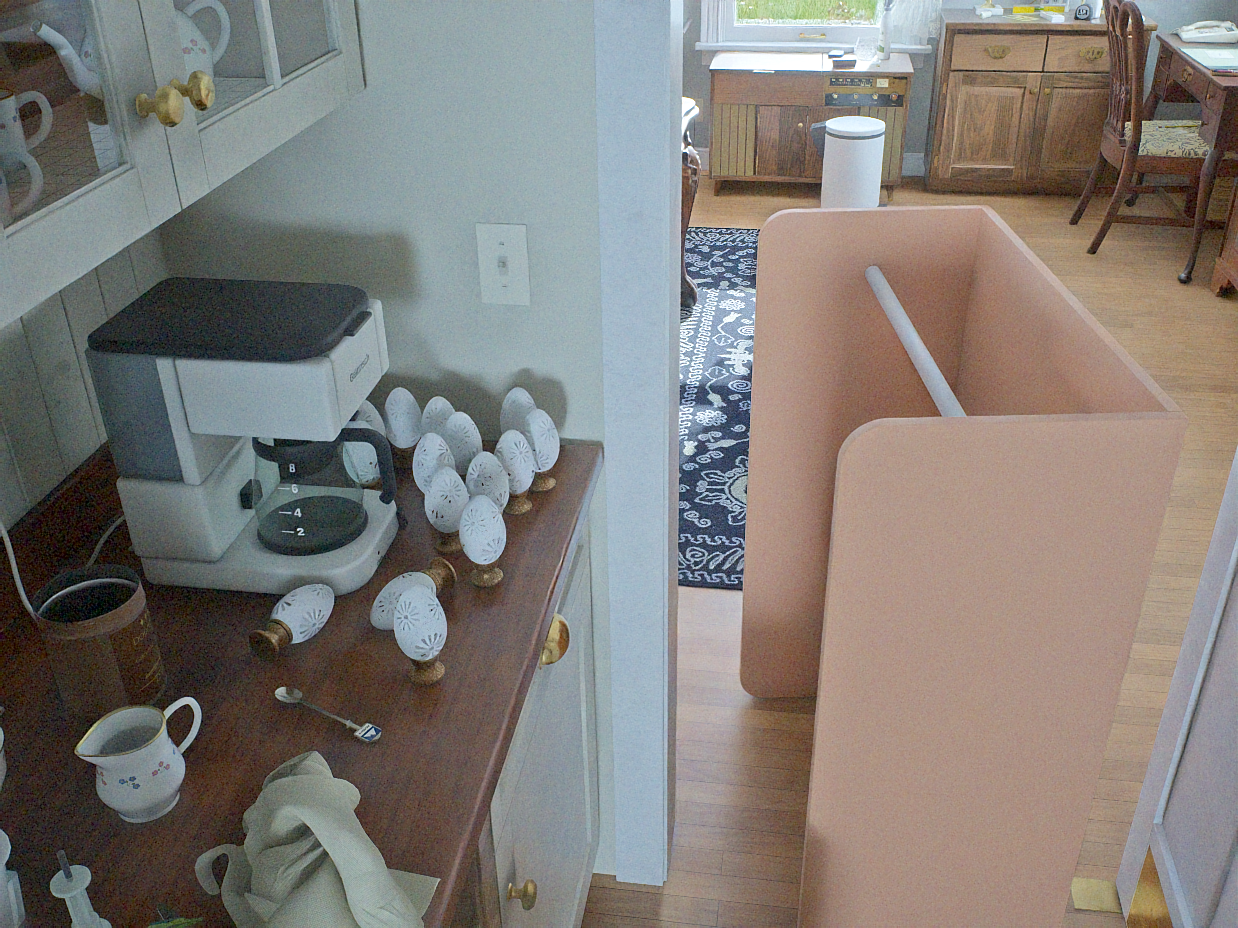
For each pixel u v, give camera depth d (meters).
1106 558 1.455
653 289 1.567
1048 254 4.956
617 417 1.671
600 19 1.406
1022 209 5.479
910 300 2.118
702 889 2.132
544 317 1.626
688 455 3.502
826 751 1.604
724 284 4.695
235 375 1.232
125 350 1.236
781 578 2.417
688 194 4.271
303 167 1.568
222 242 1.640
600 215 1.526
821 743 1.597
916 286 2.105
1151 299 4.513
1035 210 5.463
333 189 1.577
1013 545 1.442
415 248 1.602
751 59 5.550
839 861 1.712
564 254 1.575
